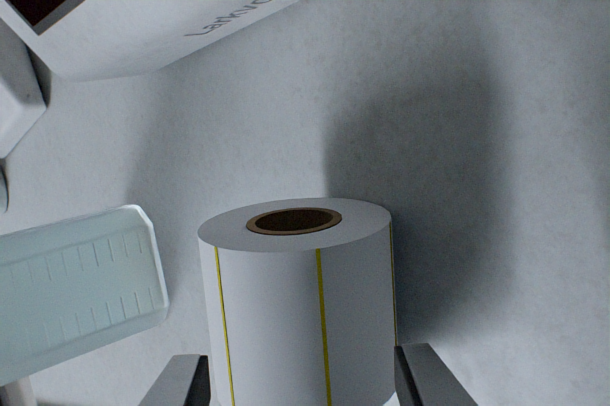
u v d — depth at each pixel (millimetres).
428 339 232
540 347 201
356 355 203
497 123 195
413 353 173
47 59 283
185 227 332
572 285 189
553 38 178
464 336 221
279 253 192
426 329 232
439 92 207
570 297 190
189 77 302
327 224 213
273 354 200
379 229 205
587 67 173
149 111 333
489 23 190
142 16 229
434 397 150
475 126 201
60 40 267
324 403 203
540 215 191
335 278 195
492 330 212
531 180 191
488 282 209
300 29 245
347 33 229
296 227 235
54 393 526
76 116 394
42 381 541
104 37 250
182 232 335
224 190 301
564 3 174
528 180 192
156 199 347
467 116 202
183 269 342
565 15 174
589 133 176
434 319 228
